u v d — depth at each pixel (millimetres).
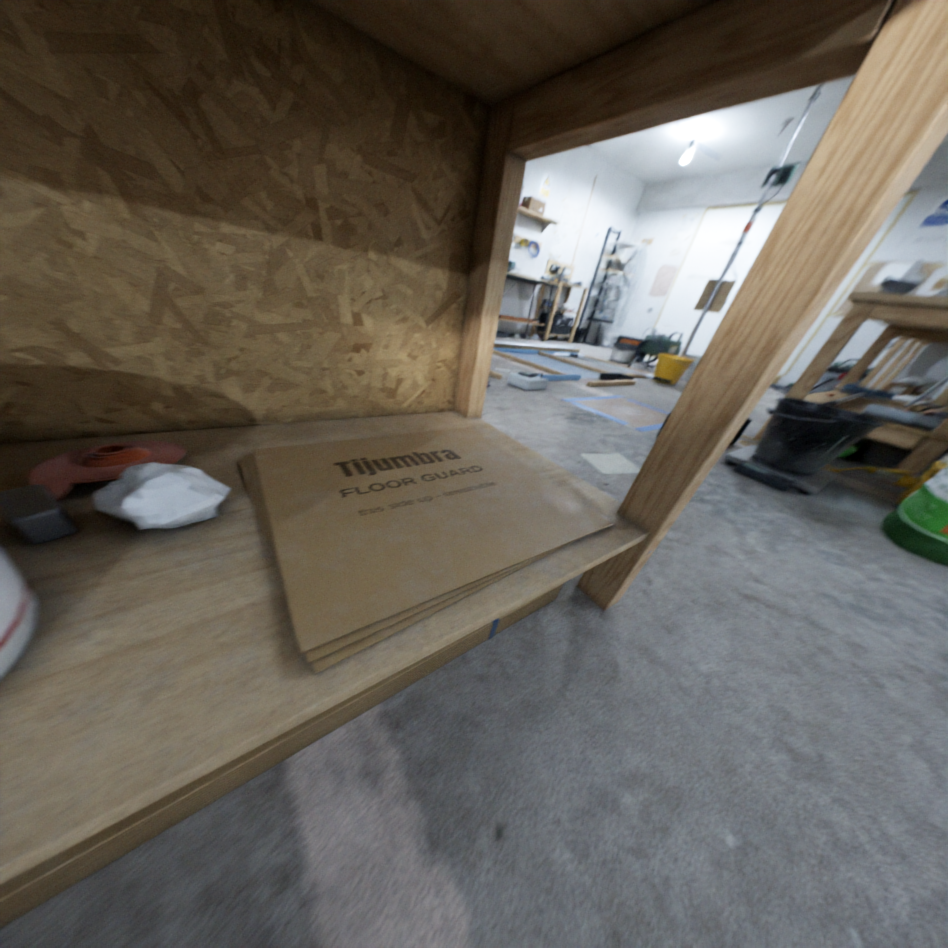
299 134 442
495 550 389
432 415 791
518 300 4832
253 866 288
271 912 269
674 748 417
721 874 326
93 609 267
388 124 484
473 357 730
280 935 261
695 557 777
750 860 338
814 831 366
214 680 235
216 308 494
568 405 1848
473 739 394
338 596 302
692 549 804
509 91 490
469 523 427
